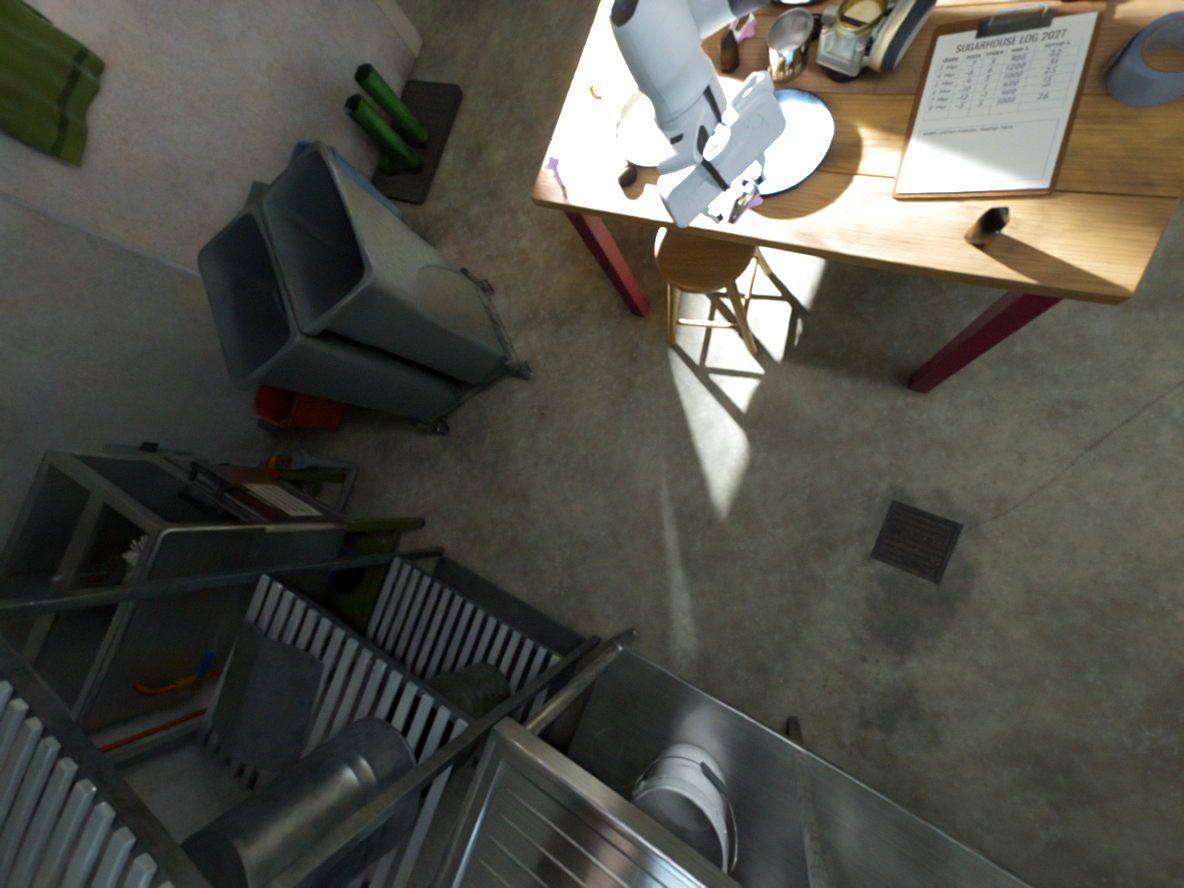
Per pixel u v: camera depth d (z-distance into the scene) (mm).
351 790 886
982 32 799
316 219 1385
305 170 1263
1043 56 767
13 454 1675
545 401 1888
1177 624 1187
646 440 1720
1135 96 712
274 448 2431
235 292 1386
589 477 1782
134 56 1603
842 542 1455
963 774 1290
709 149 639
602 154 1044
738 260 1221
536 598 1801
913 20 763
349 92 2177
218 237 1324
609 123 1047
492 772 813
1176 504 1211
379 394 1562
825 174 867
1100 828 1195
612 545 1718
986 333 973
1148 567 1214
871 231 827
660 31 501
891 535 1411
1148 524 1223
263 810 799
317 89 2064
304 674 1128
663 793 1345
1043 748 1242
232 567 1332
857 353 1502
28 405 1662
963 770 1291
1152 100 708
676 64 527
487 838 808
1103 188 723
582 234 1260
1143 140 715
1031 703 1258
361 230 1147
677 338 1723
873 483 1443
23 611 877
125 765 1136
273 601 1217
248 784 1173
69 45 1432
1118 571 1231
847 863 1186
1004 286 765
